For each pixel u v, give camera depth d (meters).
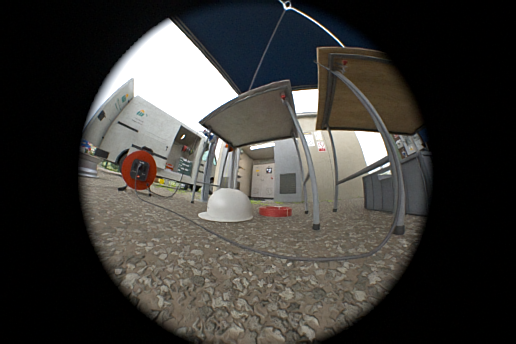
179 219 0.212
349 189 1.325
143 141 1.048
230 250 0.132
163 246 0.068
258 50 0.604
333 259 0.066
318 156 1.863
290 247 0.146
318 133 1.951
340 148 1.597
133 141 0.778
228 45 0.425
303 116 2.217
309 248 0.126
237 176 2.862
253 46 0.521
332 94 0.301
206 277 0.052
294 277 0.060
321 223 0.271
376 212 0.152
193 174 2.839
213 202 0.348
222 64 0.714
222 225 0.275
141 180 0.282
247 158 5.401
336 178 0.471
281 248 0.147
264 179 4.725
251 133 0.828
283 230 0.260
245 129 0.771
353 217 0.220
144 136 1.047
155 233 0.085
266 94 0.411
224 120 0.648
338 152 1.615
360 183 1.182
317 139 1.941
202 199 0.866
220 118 0.620
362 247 0.055
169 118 1.685
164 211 0.220
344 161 1.502
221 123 0.681
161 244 0.069
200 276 0.050
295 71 0.829
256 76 1.100
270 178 4.597
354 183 1.277
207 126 0.699
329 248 0.102
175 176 2.165
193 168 2.859
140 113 0.782
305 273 0.062
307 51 0.435
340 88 0.243
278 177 2.136
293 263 0.091
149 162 0.348
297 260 0.096
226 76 0.944
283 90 0.364
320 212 0.495
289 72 0.881
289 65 0.766
